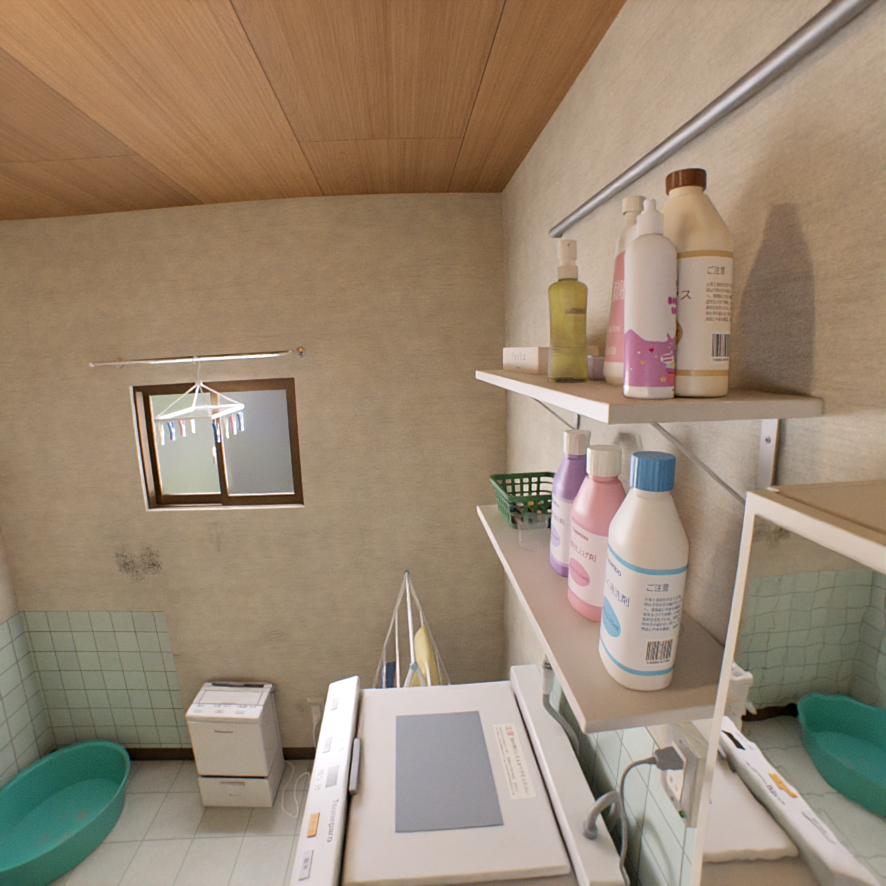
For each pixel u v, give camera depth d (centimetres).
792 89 40.6
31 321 164.3
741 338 50.0
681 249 39.7
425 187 156.9
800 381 41.9
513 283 155.8
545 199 116.1
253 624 189.6
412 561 187.1
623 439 81.8
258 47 76.9
